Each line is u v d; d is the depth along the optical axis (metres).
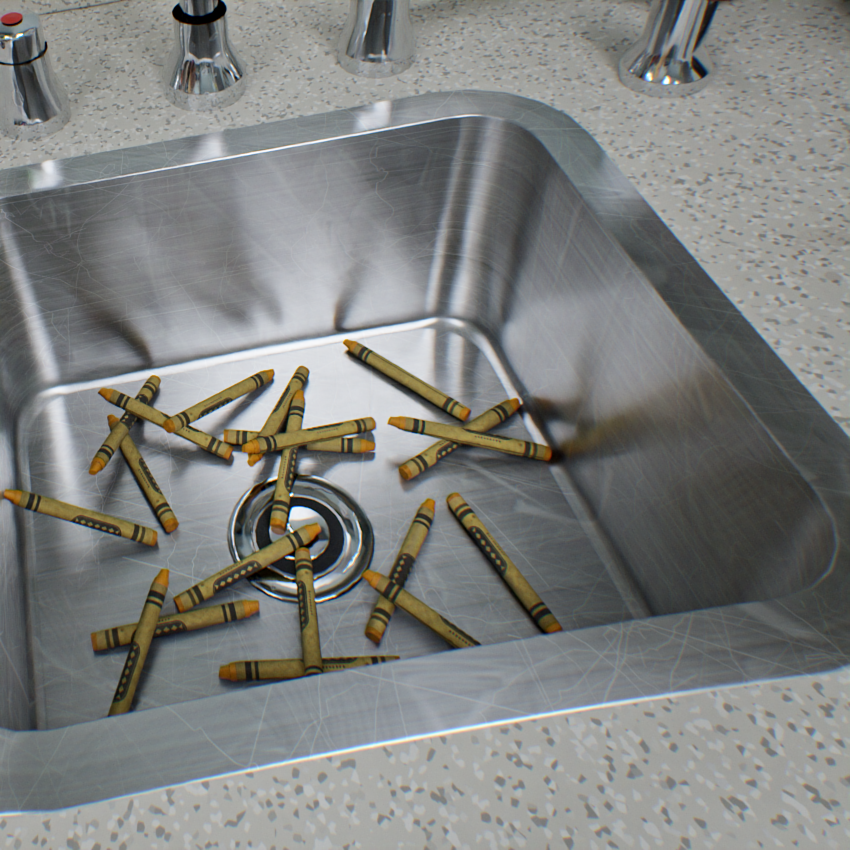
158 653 0.506
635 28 0.591
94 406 0.620
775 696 0.327
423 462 0.560
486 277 0.606
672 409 0.449
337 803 0.315
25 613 0.523
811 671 0.330
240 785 0.321
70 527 0.561
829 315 0.430
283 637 0.505
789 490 0.386
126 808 0.319
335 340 0.638
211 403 0.590
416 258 0.611
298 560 0.525
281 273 0.603
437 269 0.618
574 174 0.506
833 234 0.462
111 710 0.480
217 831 0.312
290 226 0.581
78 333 0.609
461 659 0.340
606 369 0.497
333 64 0.599
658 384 0.457
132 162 0.549
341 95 0.576
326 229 0.587
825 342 0.420
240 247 0.586
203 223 0.571
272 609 0.516
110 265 0.580
